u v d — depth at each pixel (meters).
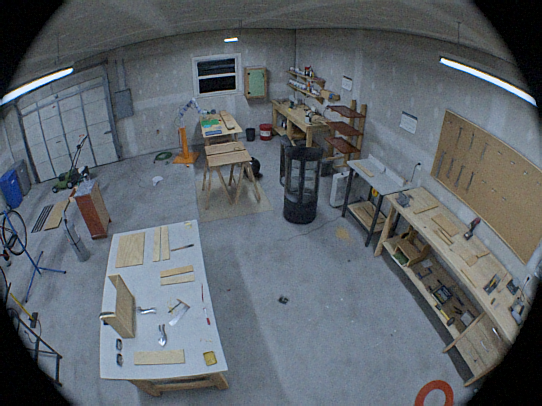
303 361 2.023
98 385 1.534
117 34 2.000
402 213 2.393
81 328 2.039
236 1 1.431
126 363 1.217
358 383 1.770
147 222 3.643
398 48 2.530
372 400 1.593
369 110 3.504
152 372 1.204
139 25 1.825
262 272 2.941
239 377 1.886
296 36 5.125
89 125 4.699
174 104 5.275
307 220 3.607
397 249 2.782
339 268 2.964
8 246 1.856
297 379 1.869
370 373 1.838
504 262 1.606
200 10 1.683
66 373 1.500
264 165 5.070
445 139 2.246
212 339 1.462
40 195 4.284
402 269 2.875
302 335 2.261
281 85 5.787
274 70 5.526
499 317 1.196
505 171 1.533
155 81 4.830
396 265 2.939
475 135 1.824
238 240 3.378
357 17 1.918
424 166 2.688
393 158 3.234
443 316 1.977
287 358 2.056
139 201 4.091
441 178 2.419
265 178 4.664
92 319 2.177
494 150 1.625
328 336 2.233
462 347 1.560
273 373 1.927
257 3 1.563
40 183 4.761
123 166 5.209
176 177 4.730
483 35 0.836
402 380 1.701
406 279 2.738
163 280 1.827
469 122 1.857
